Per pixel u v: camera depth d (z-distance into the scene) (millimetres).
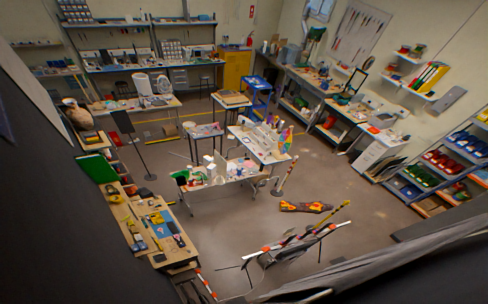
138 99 3132
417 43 2686
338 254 3054
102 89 4155
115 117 2344
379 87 3349
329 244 3126
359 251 3111
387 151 3401
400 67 3014
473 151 2676
